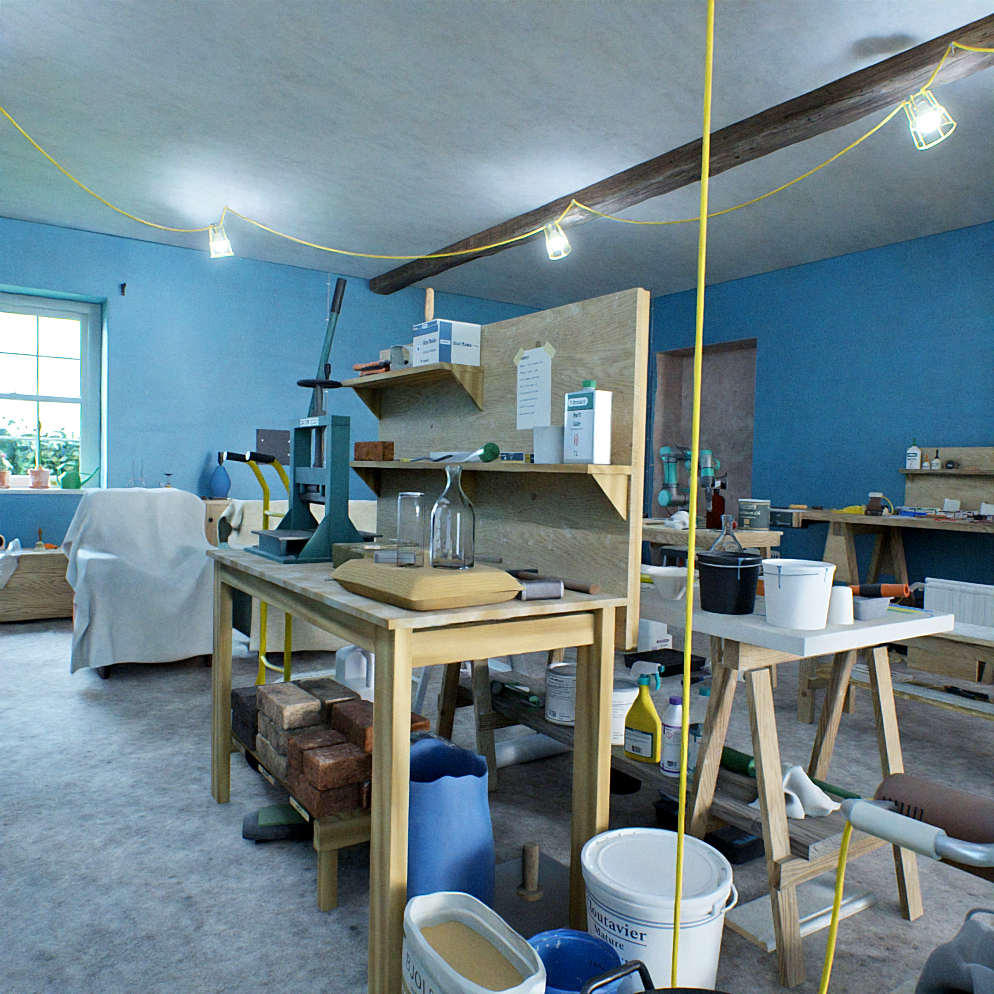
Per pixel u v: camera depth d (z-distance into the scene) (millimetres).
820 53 3022
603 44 2999
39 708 3426
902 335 5379
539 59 3121
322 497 2418
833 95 3235
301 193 4737
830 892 2042
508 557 2195
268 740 2202
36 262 5476
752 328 6396
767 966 1755
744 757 2085
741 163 3810
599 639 1795
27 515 5515
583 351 1932
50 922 1850
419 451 2620
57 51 3157
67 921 1856
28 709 3408
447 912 1470
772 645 1671
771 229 5189
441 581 1572
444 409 2485
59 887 2002
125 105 3622
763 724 1748
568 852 2256
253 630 4159
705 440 7299
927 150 3884
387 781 1517
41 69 3307
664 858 1655
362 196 4761
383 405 2842
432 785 1721
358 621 1628
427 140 3921
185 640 4054
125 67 3271
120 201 4971
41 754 2896
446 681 2859
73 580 4087
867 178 4266
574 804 1867
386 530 2821
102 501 4298
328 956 1750
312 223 5320
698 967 1517
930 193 4464
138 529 4378
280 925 1862
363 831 1972
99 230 5614
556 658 3135
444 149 4027
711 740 1860
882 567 5386
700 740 1984
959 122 3572
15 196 4928
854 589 1888
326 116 3681
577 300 7496
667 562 6233
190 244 5914
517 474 2160
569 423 1828
